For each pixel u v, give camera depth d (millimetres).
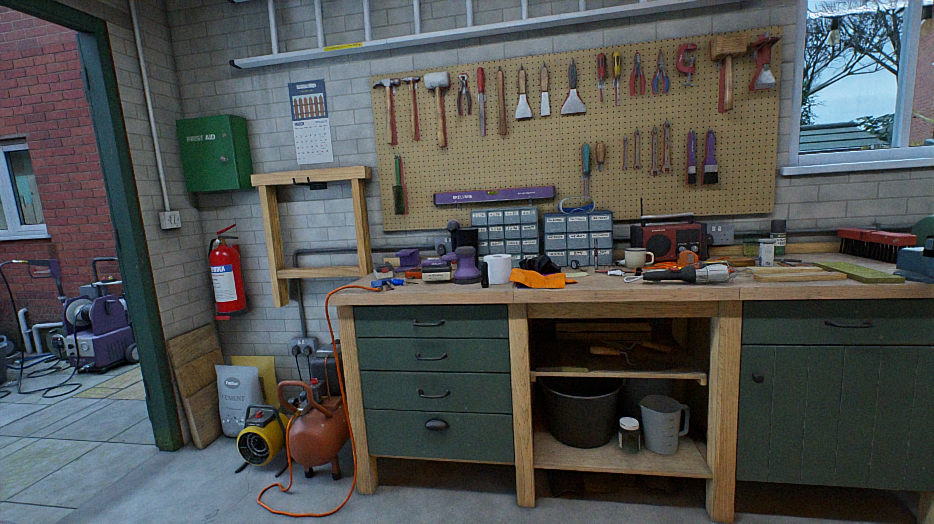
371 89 2033
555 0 1846
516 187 1986
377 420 1684
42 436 2393
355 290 1639
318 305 2310
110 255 3603
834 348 1336
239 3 2107
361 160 2128
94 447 2245
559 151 1924
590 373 1583
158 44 2133
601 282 1511
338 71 2073
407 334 1597
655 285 1417
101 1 1859
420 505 1672
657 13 1783
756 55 1719
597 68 1837
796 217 1816
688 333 1883
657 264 1767
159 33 2141
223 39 2153
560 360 1711
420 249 2150
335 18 2032
